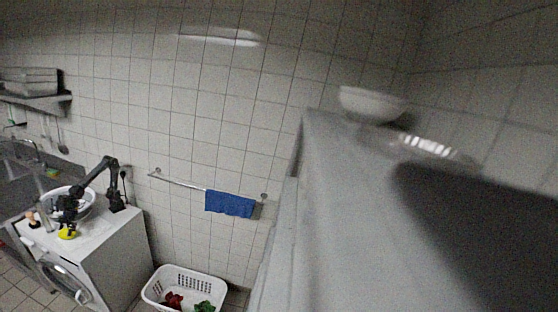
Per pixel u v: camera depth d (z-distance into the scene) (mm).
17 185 1152
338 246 107
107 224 1081
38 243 827
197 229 1386
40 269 903
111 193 1171
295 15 832
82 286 894
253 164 1134
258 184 1177
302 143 1054
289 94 973
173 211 1356
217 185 1218
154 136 1157
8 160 1330
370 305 72
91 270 871
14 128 1357
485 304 53
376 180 213
